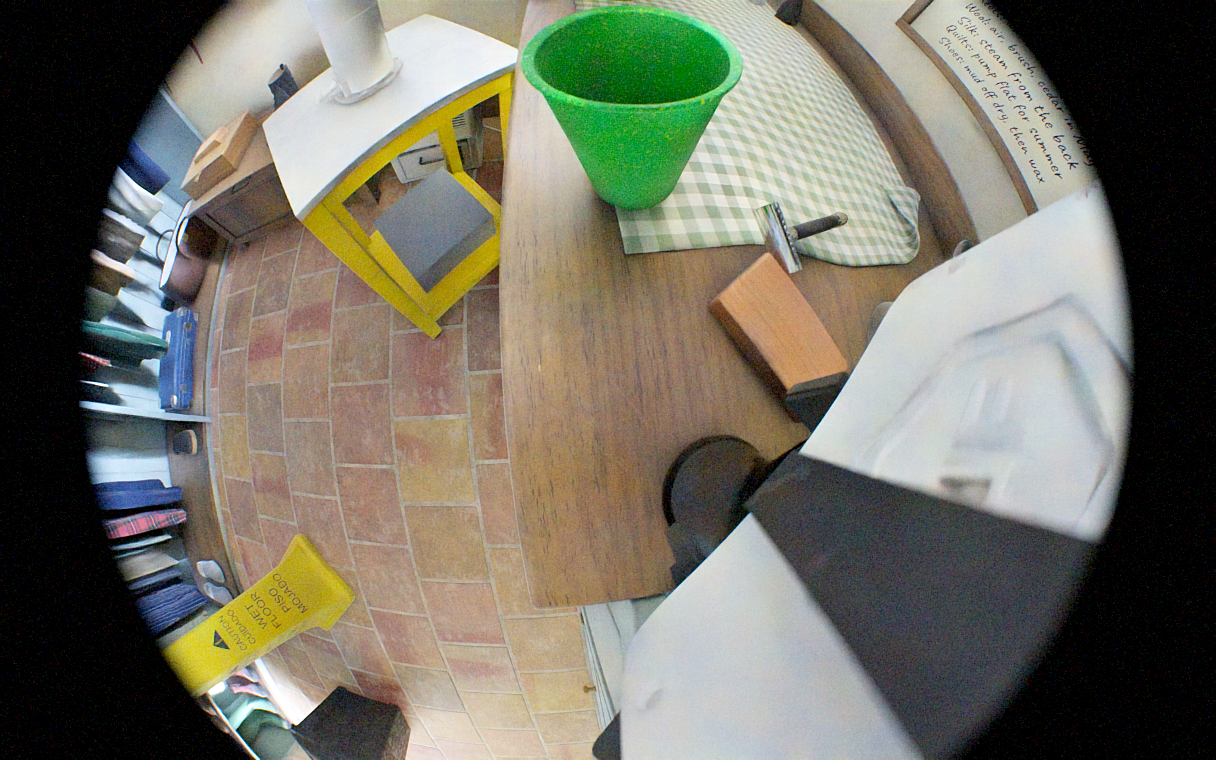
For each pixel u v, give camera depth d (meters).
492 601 0.916
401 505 0.917
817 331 0.189
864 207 0.243
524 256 0.184
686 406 0.187
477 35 0.368
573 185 0.195
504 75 0.380
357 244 0.438
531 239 0.186
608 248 0.193
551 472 0.171
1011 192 0.143
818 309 0.214
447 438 0.976
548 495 0.169
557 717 0.854
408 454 0.946
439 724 0.747
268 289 0.898
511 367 0.175
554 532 0.166
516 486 0.167
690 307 0.196
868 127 0.288
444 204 0.818
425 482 0.943
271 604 0.462
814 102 0.267
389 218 0.787
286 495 0.819
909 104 0.239
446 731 0.743
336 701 0.566
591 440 0.176
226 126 0.394
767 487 0.054
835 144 0.256
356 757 0.311
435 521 0.929
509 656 0.886
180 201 0.528
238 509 0.734
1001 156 0.131
